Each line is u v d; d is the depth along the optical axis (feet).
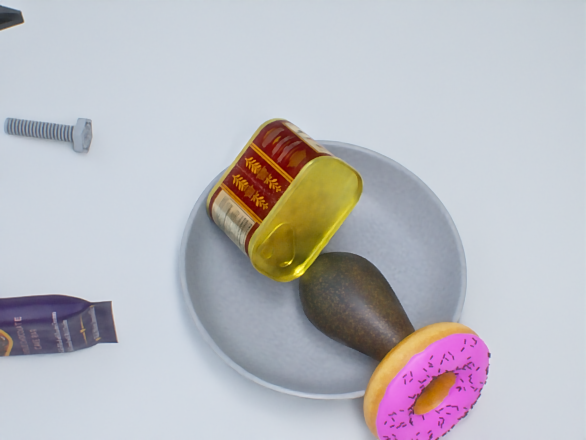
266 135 3.073
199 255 3.142
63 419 3.021
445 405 2.978
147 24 3.579
